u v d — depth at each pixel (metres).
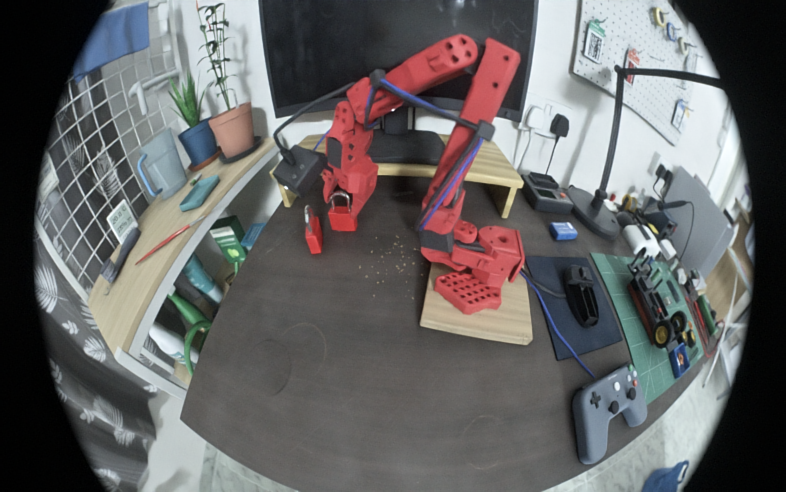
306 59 0.280
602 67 0.252
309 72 0.297
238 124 0.346
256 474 0.513
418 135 0.414
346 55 0.280
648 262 0.256
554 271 0.299
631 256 0.317
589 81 0.304
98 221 0.163
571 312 0.247
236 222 0.570
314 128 0.501
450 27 0.237
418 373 0.217
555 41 0.274
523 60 0.250
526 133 0.449
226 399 0.176
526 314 0.239
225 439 0.144
